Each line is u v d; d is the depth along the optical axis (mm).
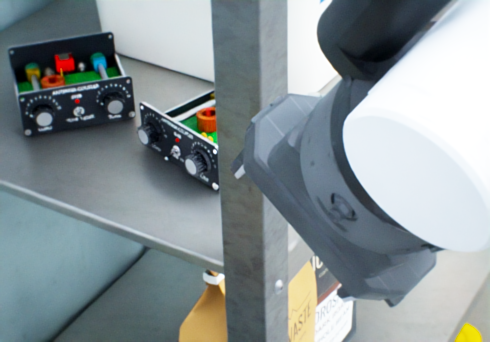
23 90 925
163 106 922
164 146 841
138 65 988
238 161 576
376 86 370
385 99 329
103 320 1332
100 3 981
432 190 335
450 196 330
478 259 1417
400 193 352
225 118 657
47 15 1088
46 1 1130
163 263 1427
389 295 524
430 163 324
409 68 337
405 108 321
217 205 794
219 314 990
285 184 517
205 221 777
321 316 1177
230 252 720
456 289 1366
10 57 935
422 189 339
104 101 880
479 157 314
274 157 508
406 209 357
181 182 821
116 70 952
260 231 693
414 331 1301
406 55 368
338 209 433
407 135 322
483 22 338
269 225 696
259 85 628
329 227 509
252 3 598
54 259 1281
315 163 445
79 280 1344
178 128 813
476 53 329
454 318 1319
